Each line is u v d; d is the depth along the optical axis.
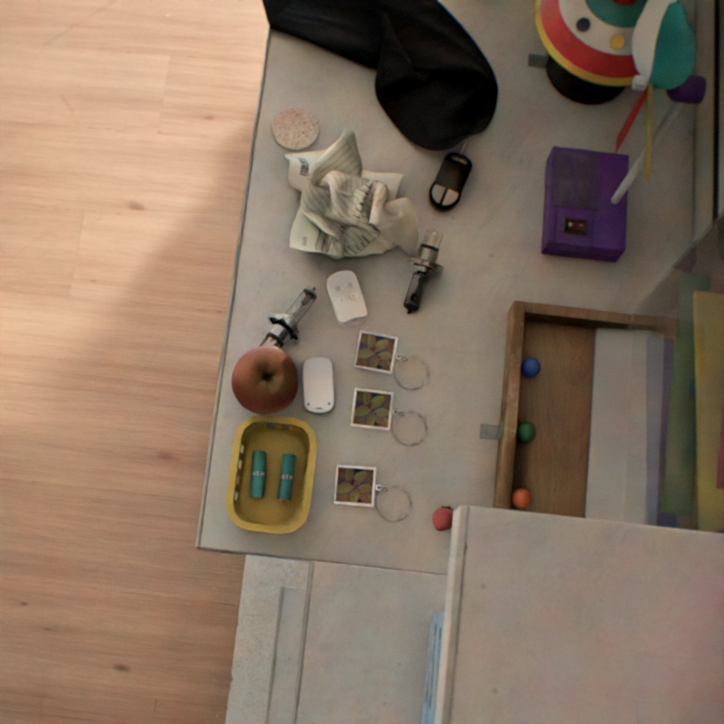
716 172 1.016
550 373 1.022
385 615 0.884
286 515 1.000
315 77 1.097
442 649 0.505
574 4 0.976
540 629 0.487
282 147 1.080
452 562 0.505
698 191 1.060
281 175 1.073
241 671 1.668
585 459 1.005
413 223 1.035
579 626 0.487
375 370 1.025
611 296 1.047
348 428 1.019
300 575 1.699
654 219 1.064
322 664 0.876
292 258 1.055
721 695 0.481
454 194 1.053
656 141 0.900
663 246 1.058
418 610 0.885
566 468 1.003
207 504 1.004
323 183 1.023
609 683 0.482
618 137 0.896
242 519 0.983
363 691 0.871
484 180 1.073
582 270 1.053
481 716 0.479
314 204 1.035
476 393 1.027
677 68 0.766
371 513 1.003
